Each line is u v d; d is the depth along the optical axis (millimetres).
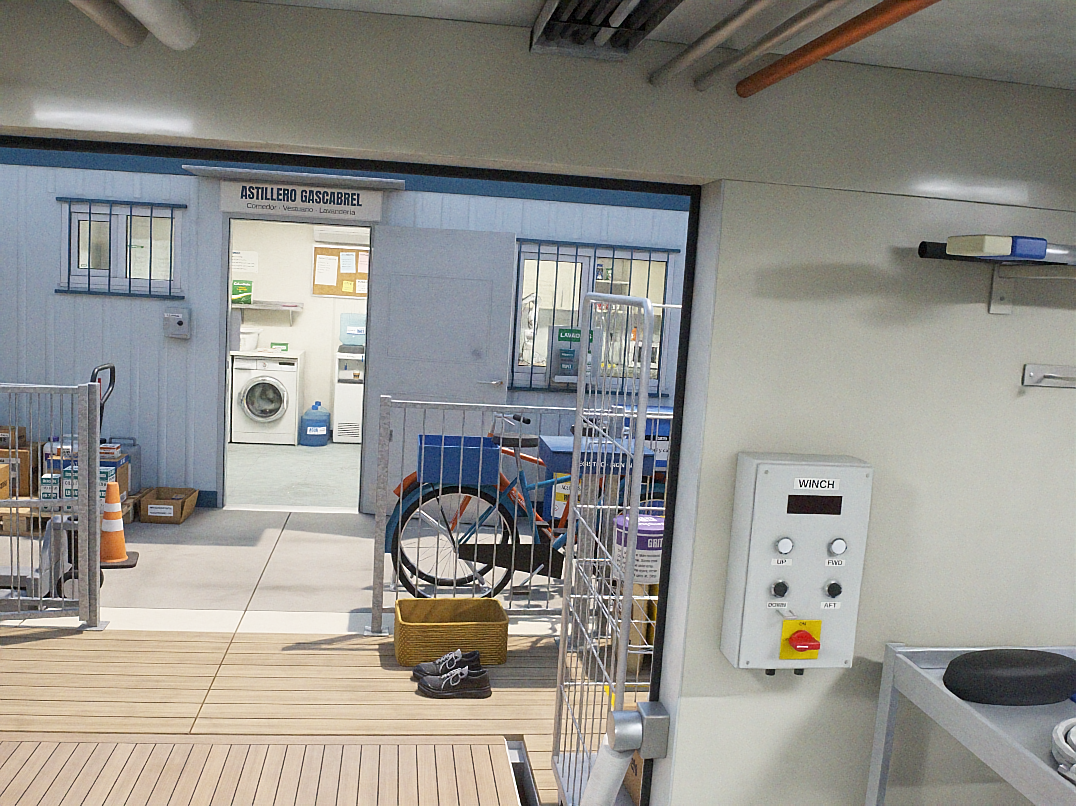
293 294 9689
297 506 6946
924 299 1572
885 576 1628
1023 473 1640
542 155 1455
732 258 1517
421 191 6695
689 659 1597
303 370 9650
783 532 1493
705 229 1570
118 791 3063
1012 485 1640
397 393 6724
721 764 1631
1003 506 1643
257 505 6897
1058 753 1273
